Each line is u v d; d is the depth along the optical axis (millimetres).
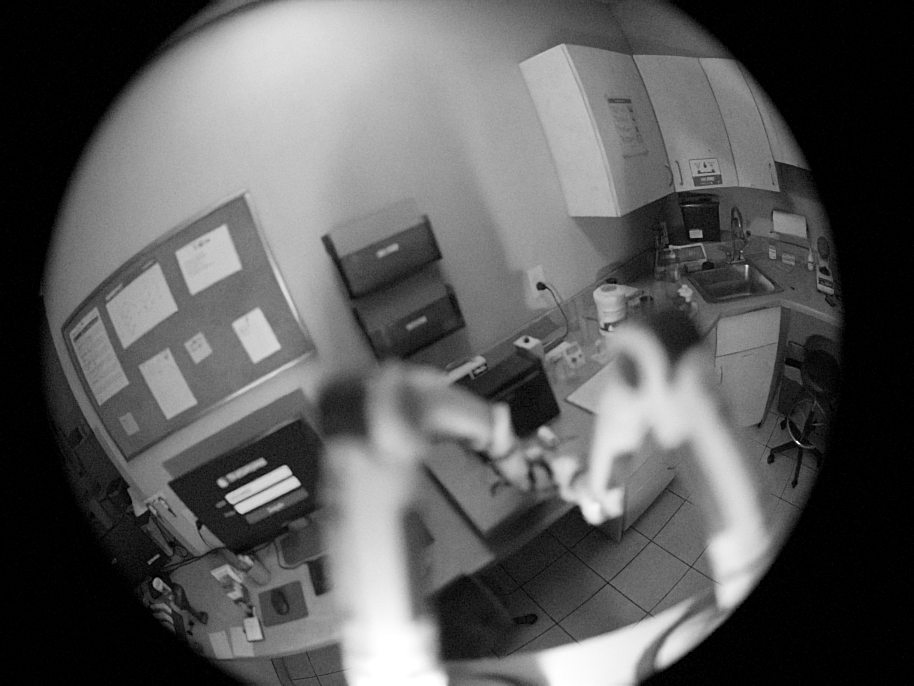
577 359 1283
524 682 313
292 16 780
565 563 1396
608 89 1093
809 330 1233
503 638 1123
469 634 671
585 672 305
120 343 813
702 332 307
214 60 717
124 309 802
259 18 721
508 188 1334
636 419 387
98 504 2155
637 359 321
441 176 1205
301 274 1080
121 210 726
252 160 915
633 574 1172
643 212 1749
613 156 1167
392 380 334
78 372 712
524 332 1501
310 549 1041
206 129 807
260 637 673
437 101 1122
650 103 1229
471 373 1340
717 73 894
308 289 1102
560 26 1241
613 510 524
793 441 1076
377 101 1034
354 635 243
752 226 1466
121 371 826
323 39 873
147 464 925
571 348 1285
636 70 1149
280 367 1103
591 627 1014
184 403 965
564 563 1398
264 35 768
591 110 1075
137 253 800
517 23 1149
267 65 825
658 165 1313
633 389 340
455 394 477
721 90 957
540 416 1051
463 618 665
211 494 873
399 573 270
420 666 229
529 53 1218
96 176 613
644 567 1175
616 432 425
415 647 240
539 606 1229
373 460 306
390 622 246
